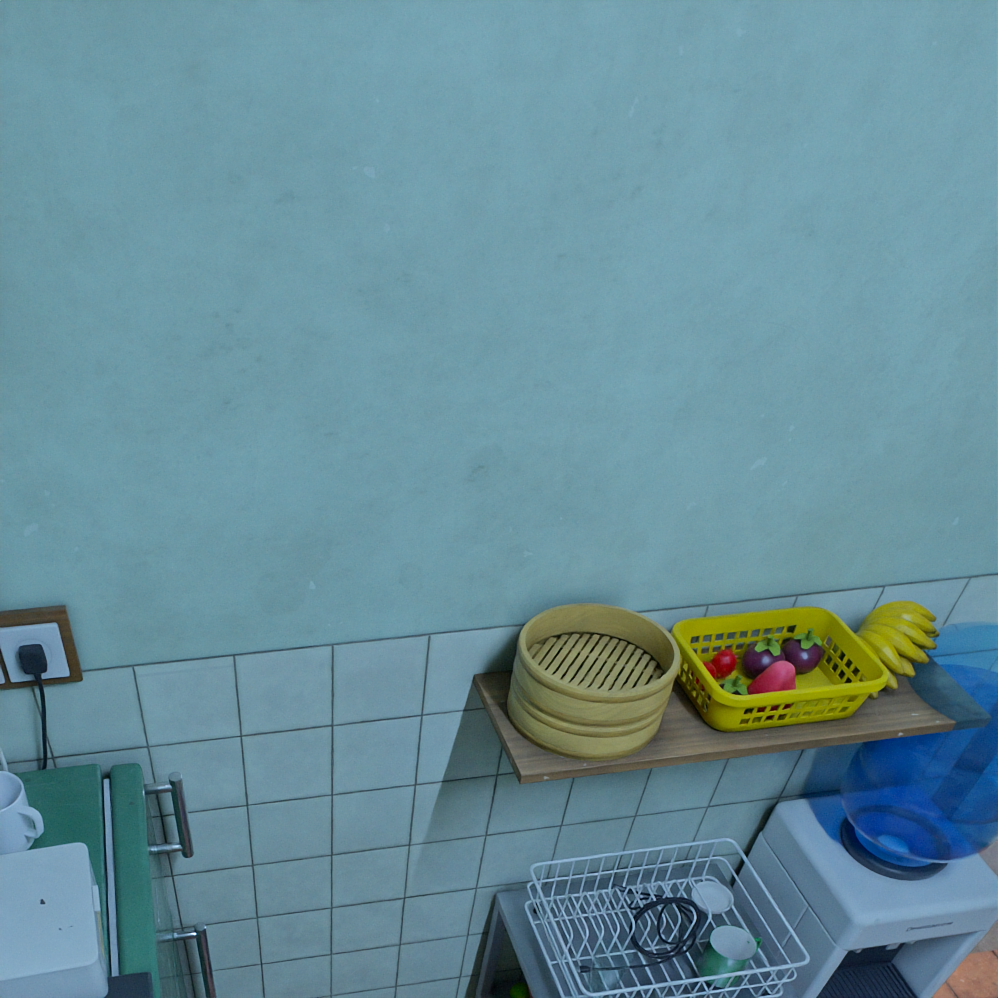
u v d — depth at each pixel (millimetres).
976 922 1694
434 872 1851
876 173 1063
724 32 946
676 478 1305
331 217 1008
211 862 1725
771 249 1104
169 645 1371
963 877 1688
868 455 1327
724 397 1229
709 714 1393
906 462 1345
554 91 959
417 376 1146
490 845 1818
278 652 1407
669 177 1032
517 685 1368
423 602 1387
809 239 1103
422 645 1441
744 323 1163
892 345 1214
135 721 1459
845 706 1431
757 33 951
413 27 904
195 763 1542
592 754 1352
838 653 1452
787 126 1015
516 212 1033
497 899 1912
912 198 1088
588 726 1317
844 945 1687
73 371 1079
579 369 1171
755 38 953
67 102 903
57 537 1222
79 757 1493
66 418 1116
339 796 1652
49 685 1384
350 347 1109
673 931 1848
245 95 921
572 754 1358
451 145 978
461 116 961
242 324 1071
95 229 982
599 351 1159
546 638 1450
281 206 994
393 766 1620
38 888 1193
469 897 1929
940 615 1568
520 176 1009
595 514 1325
